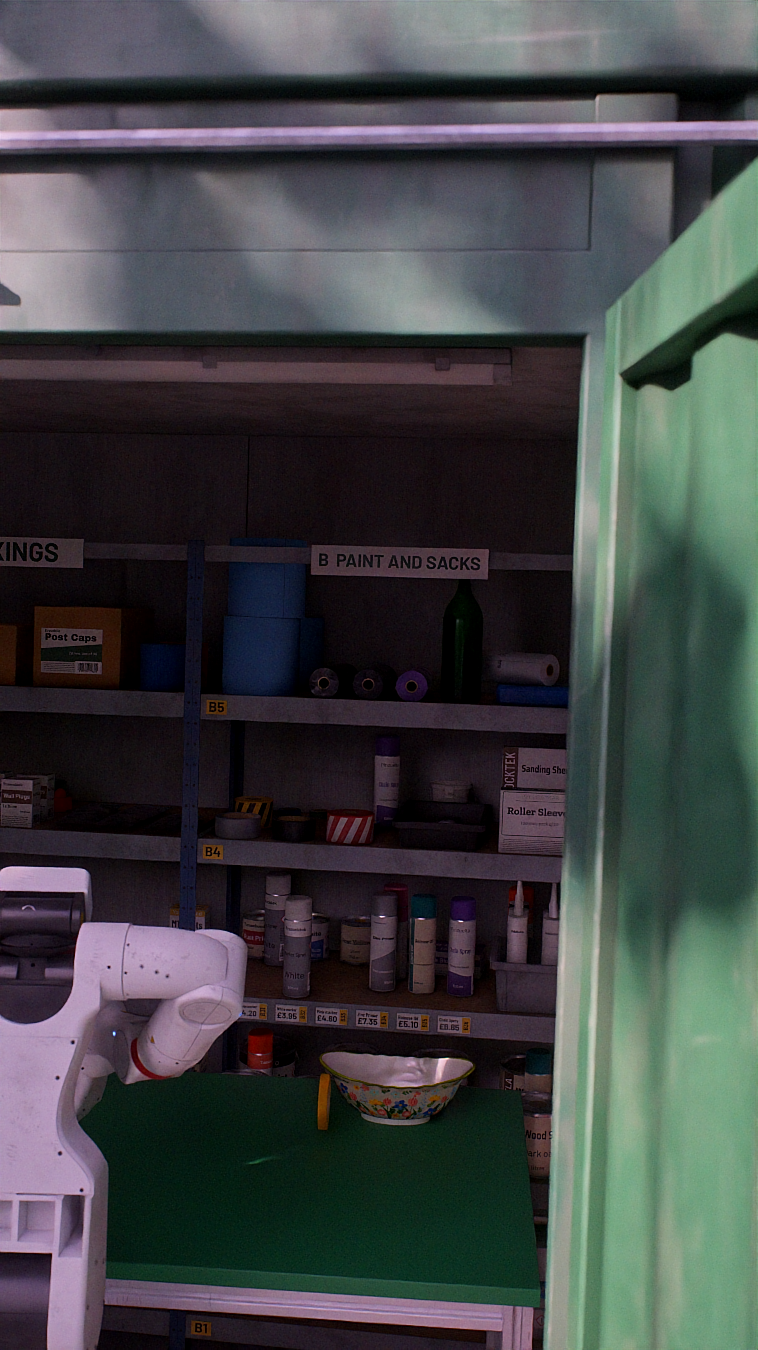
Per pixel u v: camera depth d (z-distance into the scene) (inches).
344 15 46.41
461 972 126.91
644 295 38.84
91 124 48.67
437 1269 83.50
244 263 47.99
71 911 69.11
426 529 140.13
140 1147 100.74
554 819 121.78
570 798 47.50
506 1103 112.11
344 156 47.58
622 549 42.54
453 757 140.89
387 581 140.90
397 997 126.28
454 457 139.41
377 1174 97.25
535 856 120.66
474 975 133.61
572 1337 44.73
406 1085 110.84
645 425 41.13
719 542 33.47
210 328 48.25
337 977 132.47
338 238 47.74
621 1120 41.98
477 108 46.91
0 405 125.39
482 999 126.49
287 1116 107.76
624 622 42.66
